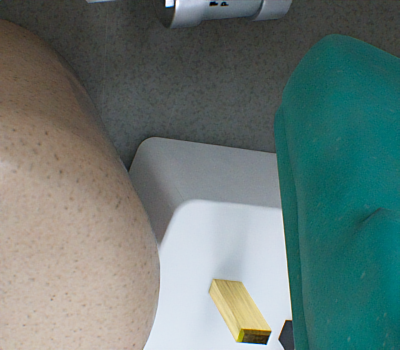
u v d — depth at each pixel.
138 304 0.167
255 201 0.212
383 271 0.057
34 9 0.216
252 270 0.217
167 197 0.210
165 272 0.209
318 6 0.238
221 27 0.233
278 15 0.211
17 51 0.191
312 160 0.077
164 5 0.198
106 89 0.231
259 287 0.220
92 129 0.173
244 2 0.204
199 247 0.209
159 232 0.209
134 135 0.239
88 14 0.221
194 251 0.209
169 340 0.219
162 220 0.209
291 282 0.072
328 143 0.077
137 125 0.238
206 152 0.236
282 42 0.240
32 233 0.153
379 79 0.085
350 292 0.060
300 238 0.072
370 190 0.068
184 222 0.205
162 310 0.214
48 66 0.195
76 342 0.166
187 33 0.231
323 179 0.073
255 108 0.246
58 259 0.157
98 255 0.159
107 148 0.171
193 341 0.221
